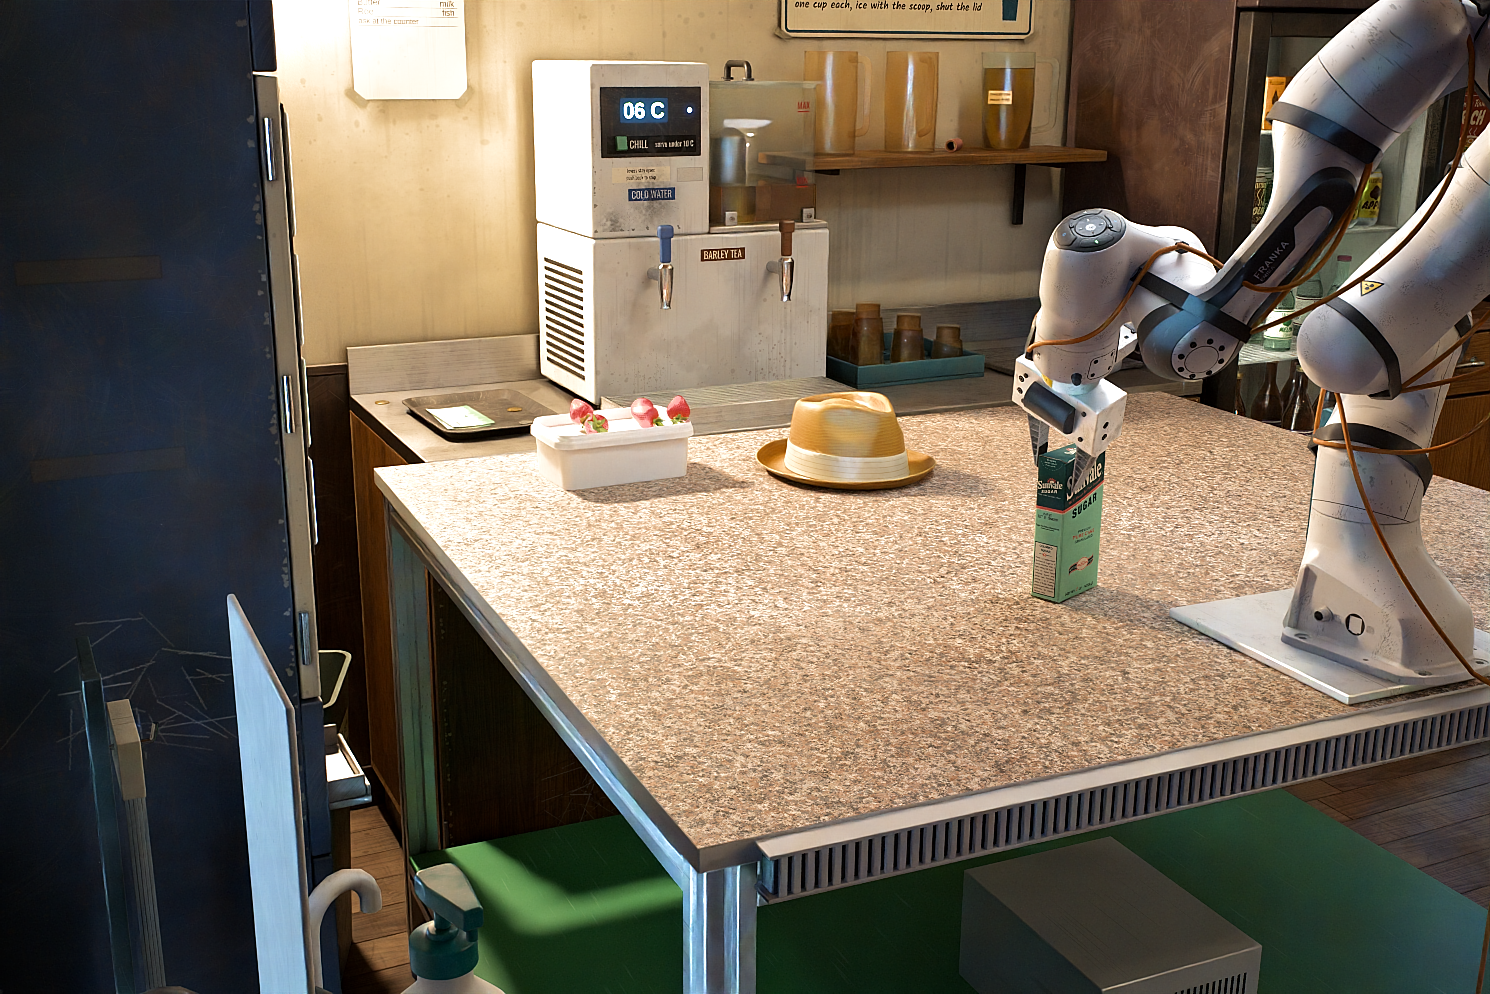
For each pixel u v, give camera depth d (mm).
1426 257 1559
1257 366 3852
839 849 1313
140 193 1535
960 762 1450
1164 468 2469
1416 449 1627
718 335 2930
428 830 2560
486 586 1907
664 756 1457
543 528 2137
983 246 3547
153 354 1577
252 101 1559
